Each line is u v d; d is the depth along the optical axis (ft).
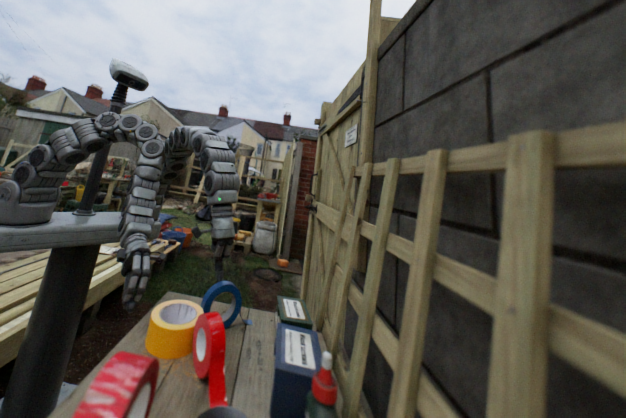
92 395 0.823
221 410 1.160
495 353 0.639
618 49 0.662
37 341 2.824
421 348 0.926
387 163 1.580
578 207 0.698
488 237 0.977
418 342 0.931
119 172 18.189
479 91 1.116
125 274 1.989
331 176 4.740
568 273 0.698
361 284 2.091
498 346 0.636
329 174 4.938
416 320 0.949
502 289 0.665
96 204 13.646
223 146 2.393
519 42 0.958
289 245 11.623
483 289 0.758
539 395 0.548
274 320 2.087
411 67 1.782
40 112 18.509
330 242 4.116
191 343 1.568
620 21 0.666
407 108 1.756
